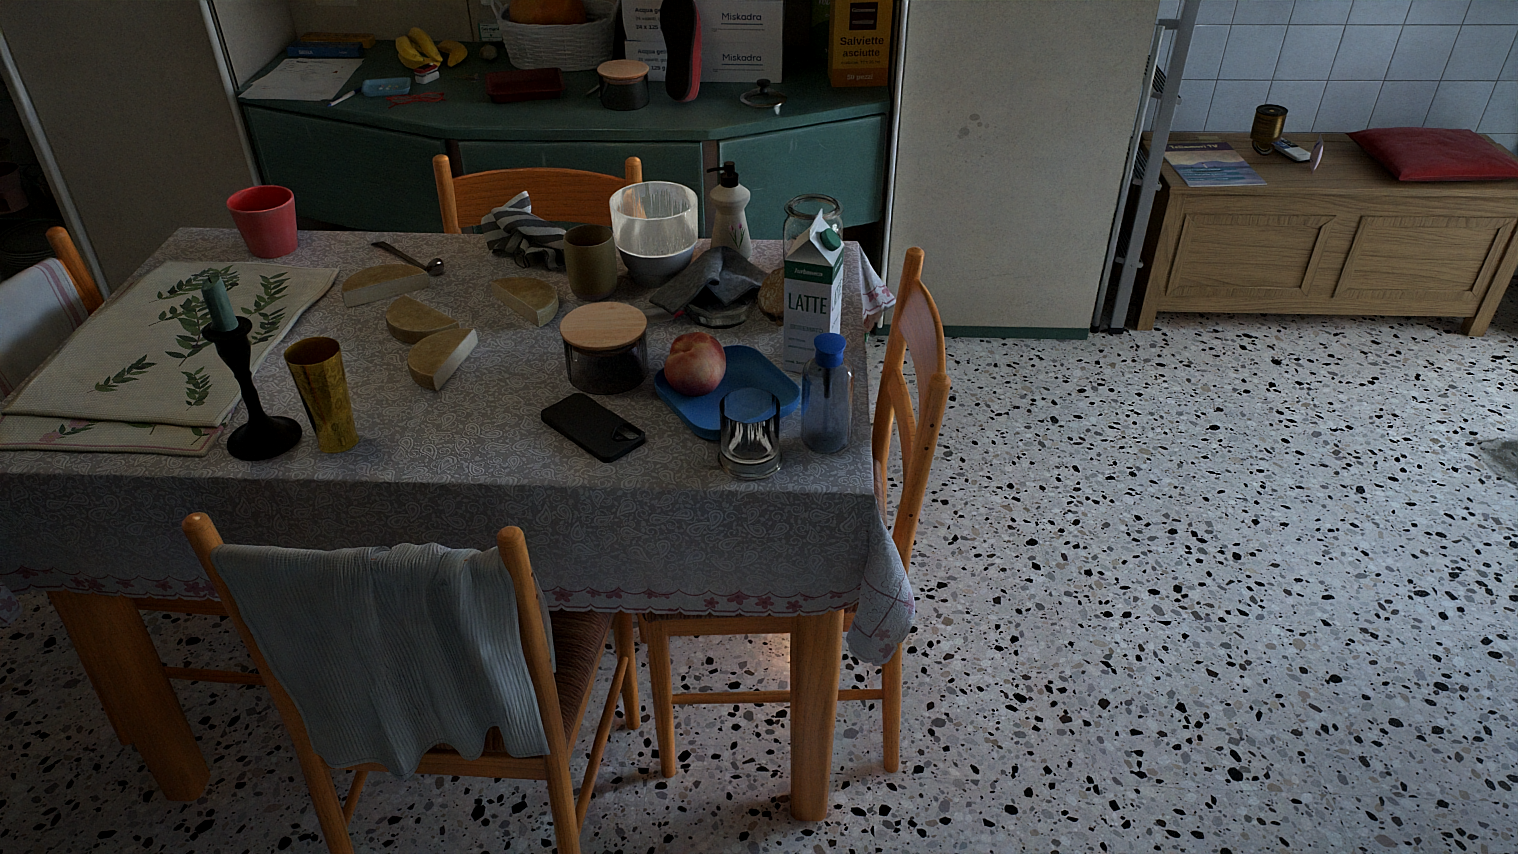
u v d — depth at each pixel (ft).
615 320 5.198
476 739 4.635
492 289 5.902
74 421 5.016
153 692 5.849
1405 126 10.332
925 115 9.022
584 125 8.547
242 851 6.107
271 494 4.752
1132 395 9.557
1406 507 8.383
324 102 8.921
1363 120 10.313
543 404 5.139
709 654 7.220
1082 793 6.385
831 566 4.884
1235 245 9.860
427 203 9.015
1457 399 9.500
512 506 4.738
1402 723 6.788
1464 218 9.603
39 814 6.304
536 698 4.645
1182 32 8.680
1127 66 8.721
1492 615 7.503
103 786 6.446
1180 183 9.527
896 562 4.738
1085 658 7.192
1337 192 9.455
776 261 6.245
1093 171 9.254
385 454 4.838
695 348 5.046
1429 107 10.224
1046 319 10.131
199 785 6.359
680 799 6.353
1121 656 7.206
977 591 7.675
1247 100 10.240
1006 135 9.096
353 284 5.843
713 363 5.040
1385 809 6.312
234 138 9.404
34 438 4.901
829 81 9.315
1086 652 7.233
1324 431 9.142
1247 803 6.337
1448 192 9.418
